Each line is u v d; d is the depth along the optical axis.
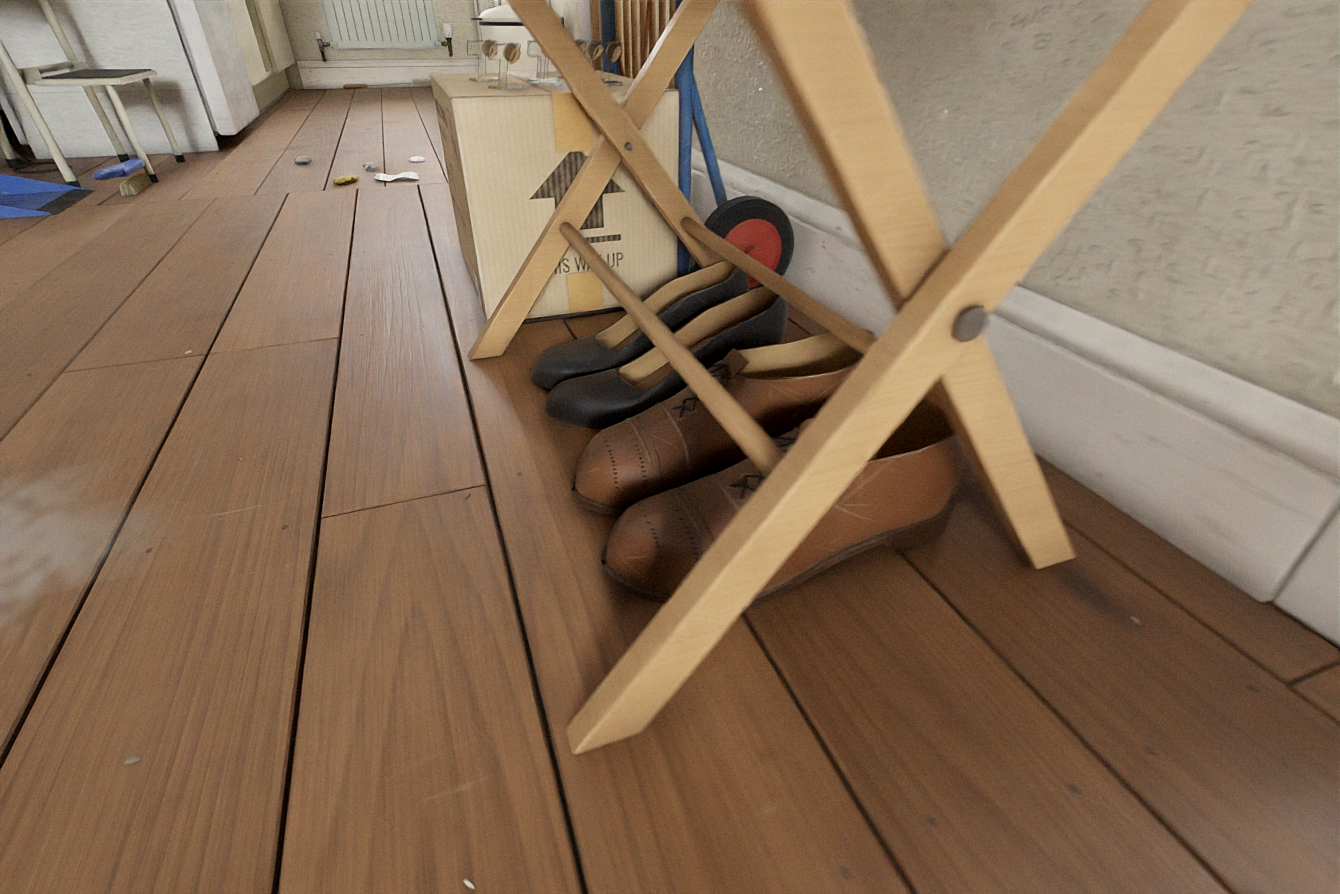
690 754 0.379
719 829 0.344
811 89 0.248
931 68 0.700
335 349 0.838
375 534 0.539
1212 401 0.487
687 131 0.859
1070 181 0.285
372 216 1.394
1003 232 0.288
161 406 0.713
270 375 0.776
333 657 0.436
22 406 0.711
